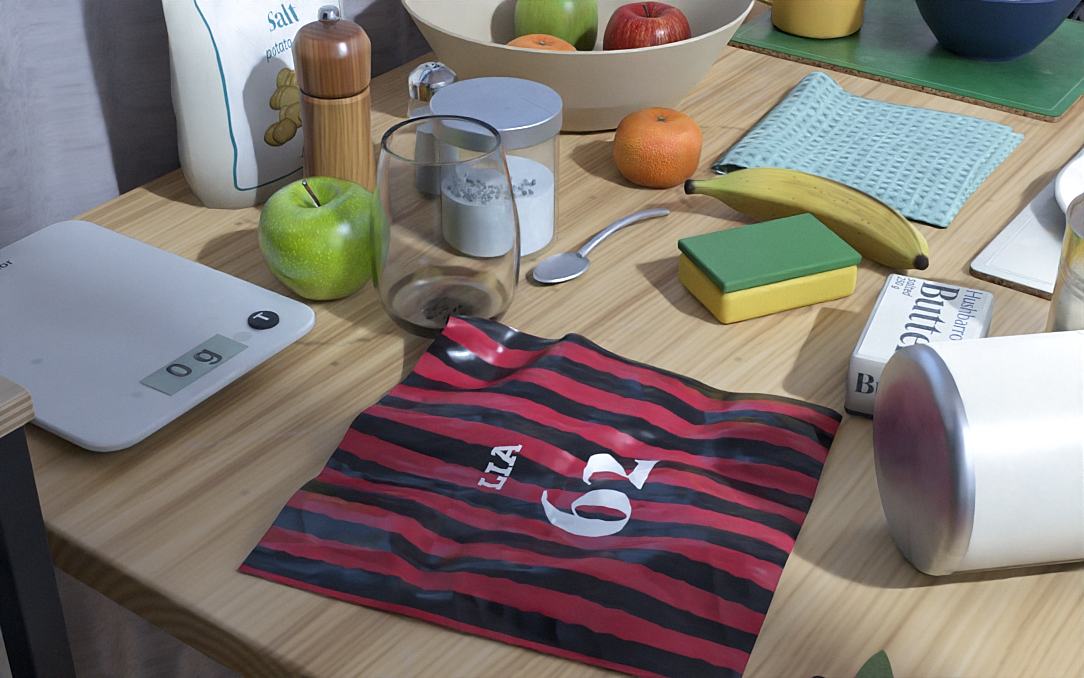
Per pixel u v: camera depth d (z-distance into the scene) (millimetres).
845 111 1193
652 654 692
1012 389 692
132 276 947
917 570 749
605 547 751
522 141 951
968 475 679
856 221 997
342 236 917
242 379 884
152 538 764
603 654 693
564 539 758
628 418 838
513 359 892
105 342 883
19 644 736
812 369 898
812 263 939
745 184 1030
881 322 865
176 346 880
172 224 1043
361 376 888
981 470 680
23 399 675
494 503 786
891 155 1133
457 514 776
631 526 764
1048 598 732
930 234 1039
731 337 927
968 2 1225
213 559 751
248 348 878
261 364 898
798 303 948
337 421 850
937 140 1155
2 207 1033
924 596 733
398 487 794
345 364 899
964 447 680
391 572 730
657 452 824
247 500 790
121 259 964
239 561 750
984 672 690
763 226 979
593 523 769
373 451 816
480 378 882
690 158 1080
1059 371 700
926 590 736
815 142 1151
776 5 1331
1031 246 1013
